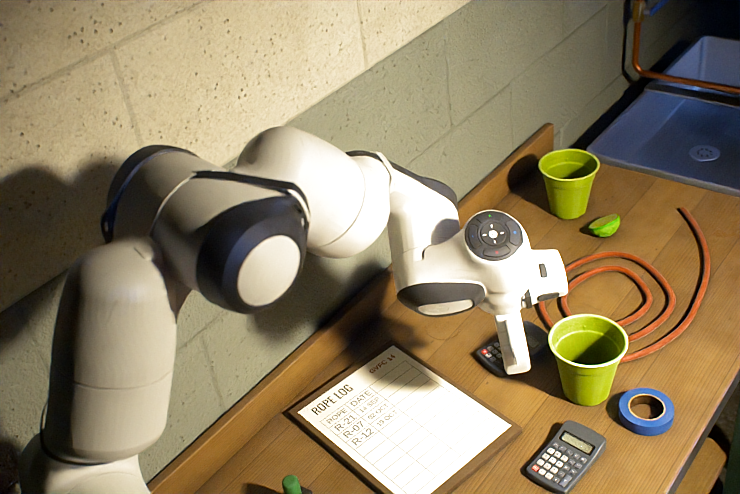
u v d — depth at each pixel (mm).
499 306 1170
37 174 982
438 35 1537
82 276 756
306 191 845
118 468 892
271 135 855
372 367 1486
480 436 1339
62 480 866
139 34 1040
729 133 2256
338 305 1532
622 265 1648
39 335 1047
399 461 1318
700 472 2068
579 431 1315
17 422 1058
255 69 1204
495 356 1472
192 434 1322
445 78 1595
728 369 1409
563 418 1365
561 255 1693
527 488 1267
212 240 749
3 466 1061
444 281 1090
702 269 1613
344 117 1392
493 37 1689
